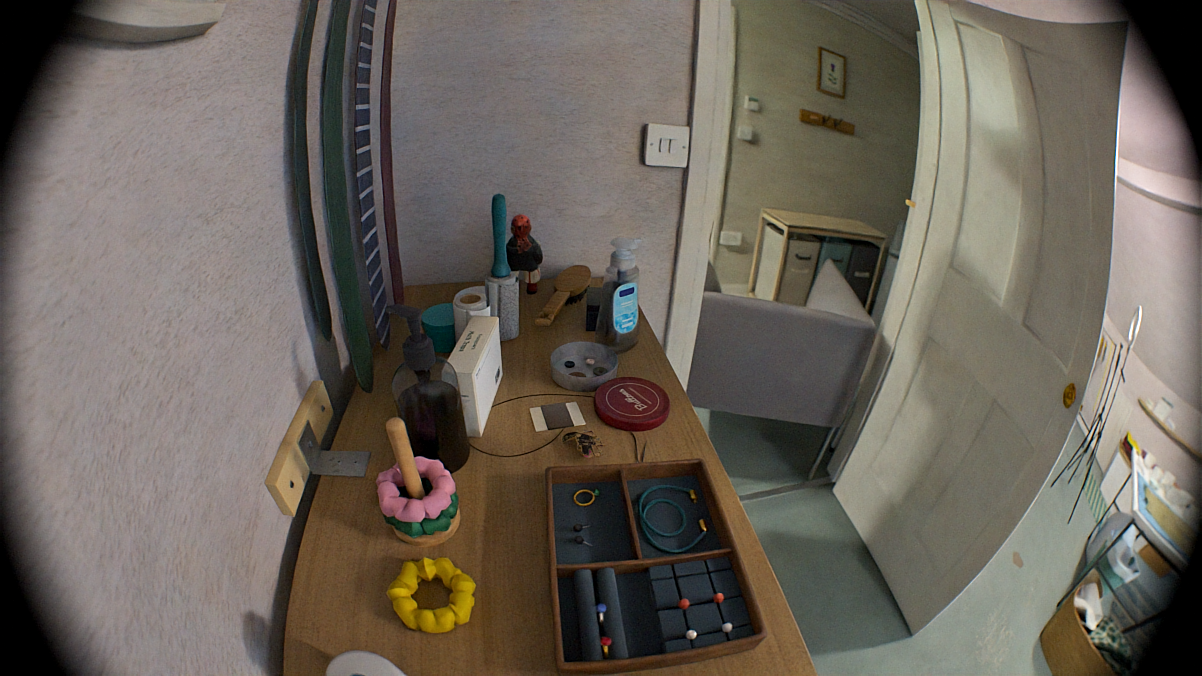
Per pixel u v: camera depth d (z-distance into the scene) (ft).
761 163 8.789
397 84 2.225
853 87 7.919
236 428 0.964
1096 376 4.479
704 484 1.433
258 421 1.110
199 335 0.790
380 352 2.122
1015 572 2.990
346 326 1.504
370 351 1.819
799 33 7.160
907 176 9.309
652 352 2.251
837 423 4.841
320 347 1.679
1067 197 1.231
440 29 2.085
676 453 1.640
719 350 4.731
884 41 7.144
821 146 8.700
